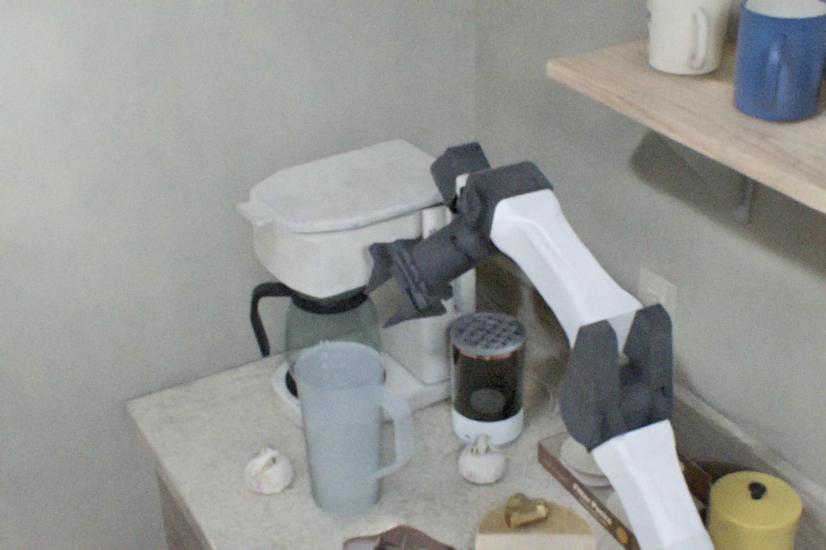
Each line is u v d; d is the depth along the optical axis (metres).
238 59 1.619
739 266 1.400
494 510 1.422
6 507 1.731
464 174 1.301
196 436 1.614
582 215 1.660
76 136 1.552
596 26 1.523
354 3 1.670
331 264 1.464
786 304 1.346
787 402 1.387
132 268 1.671
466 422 1.562
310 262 1.462
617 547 1.401
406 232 1.507
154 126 1.600
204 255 1.719
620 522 1.392
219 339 1.792
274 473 1.484
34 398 1.680
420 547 1.407
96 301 1.665
